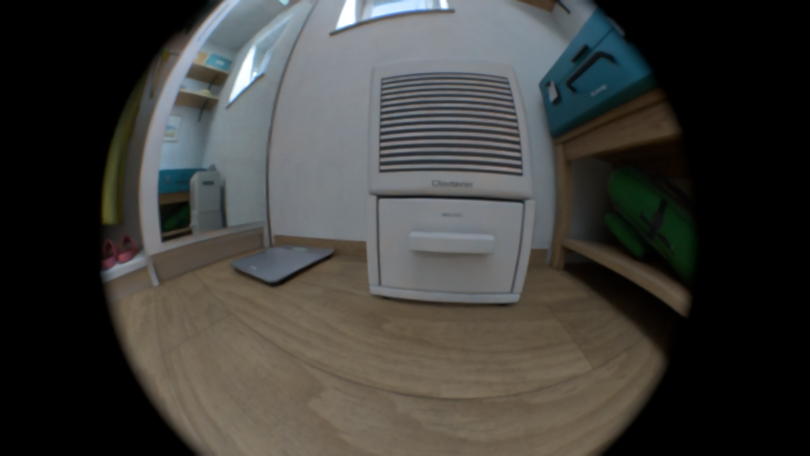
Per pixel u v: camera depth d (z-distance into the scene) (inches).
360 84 19.42
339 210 23.65
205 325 5.73
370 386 5.54
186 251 11.28
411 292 12.12
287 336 7.86
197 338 4.30
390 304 12.48
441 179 10.25
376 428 3.46
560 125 10.75
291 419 3.00
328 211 24.13
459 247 9.47
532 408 2.96
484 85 8.14
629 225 6.22
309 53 19.68
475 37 13.44
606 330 4.46
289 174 24.87
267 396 3.61
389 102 9.88
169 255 8.24
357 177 22.16
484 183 9.66
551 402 2.74
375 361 7.08
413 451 2.46
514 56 12.84
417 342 8.49
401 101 9.69
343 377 5.87
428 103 9.39
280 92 22.71
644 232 3.74
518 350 6.58
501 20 10.38
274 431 2.10
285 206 26.18
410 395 5.10
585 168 13.92
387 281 12.42
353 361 6.95
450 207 10.47
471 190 10.00
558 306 9.21
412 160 10.41
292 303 11.45
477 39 13.50
